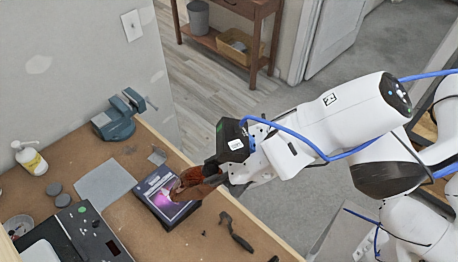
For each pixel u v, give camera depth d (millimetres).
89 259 761
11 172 1057
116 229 926
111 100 1110
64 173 1054
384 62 2870
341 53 2960
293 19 2246
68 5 918
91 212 871
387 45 3047
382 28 3248
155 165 1076
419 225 697
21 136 1040
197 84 2666
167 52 2967
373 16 3406
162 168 1020
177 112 2448
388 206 748
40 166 1026
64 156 1101
